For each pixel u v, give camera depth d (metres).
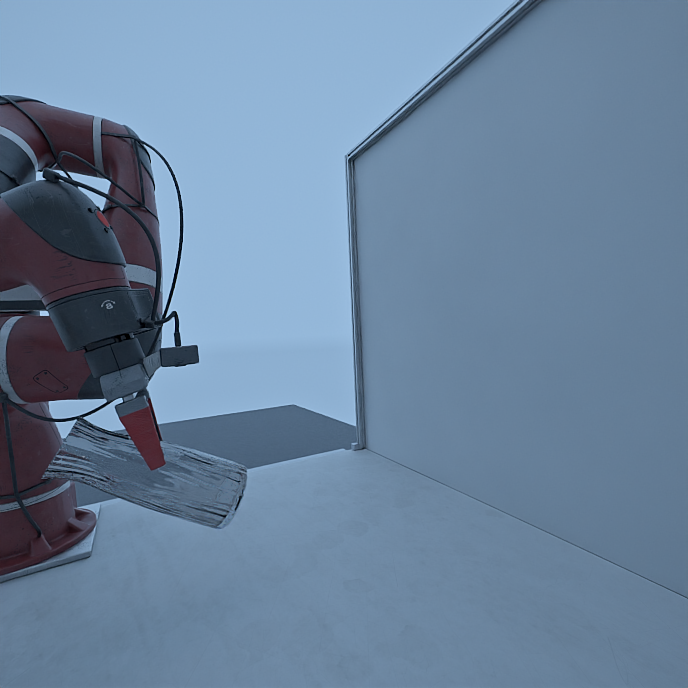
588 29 0.545
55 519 0.648
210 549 0.625
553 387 0.610
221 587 0.529
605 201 0.533
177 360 0.448
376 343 1.045
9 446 0.559
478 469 0.753
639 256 0.502
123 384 0.395
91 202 0.420
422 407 0.890
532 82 0.619
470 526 0.660
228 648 0.427
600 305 0.544
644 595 0.485
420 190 0.859
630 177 0.507
